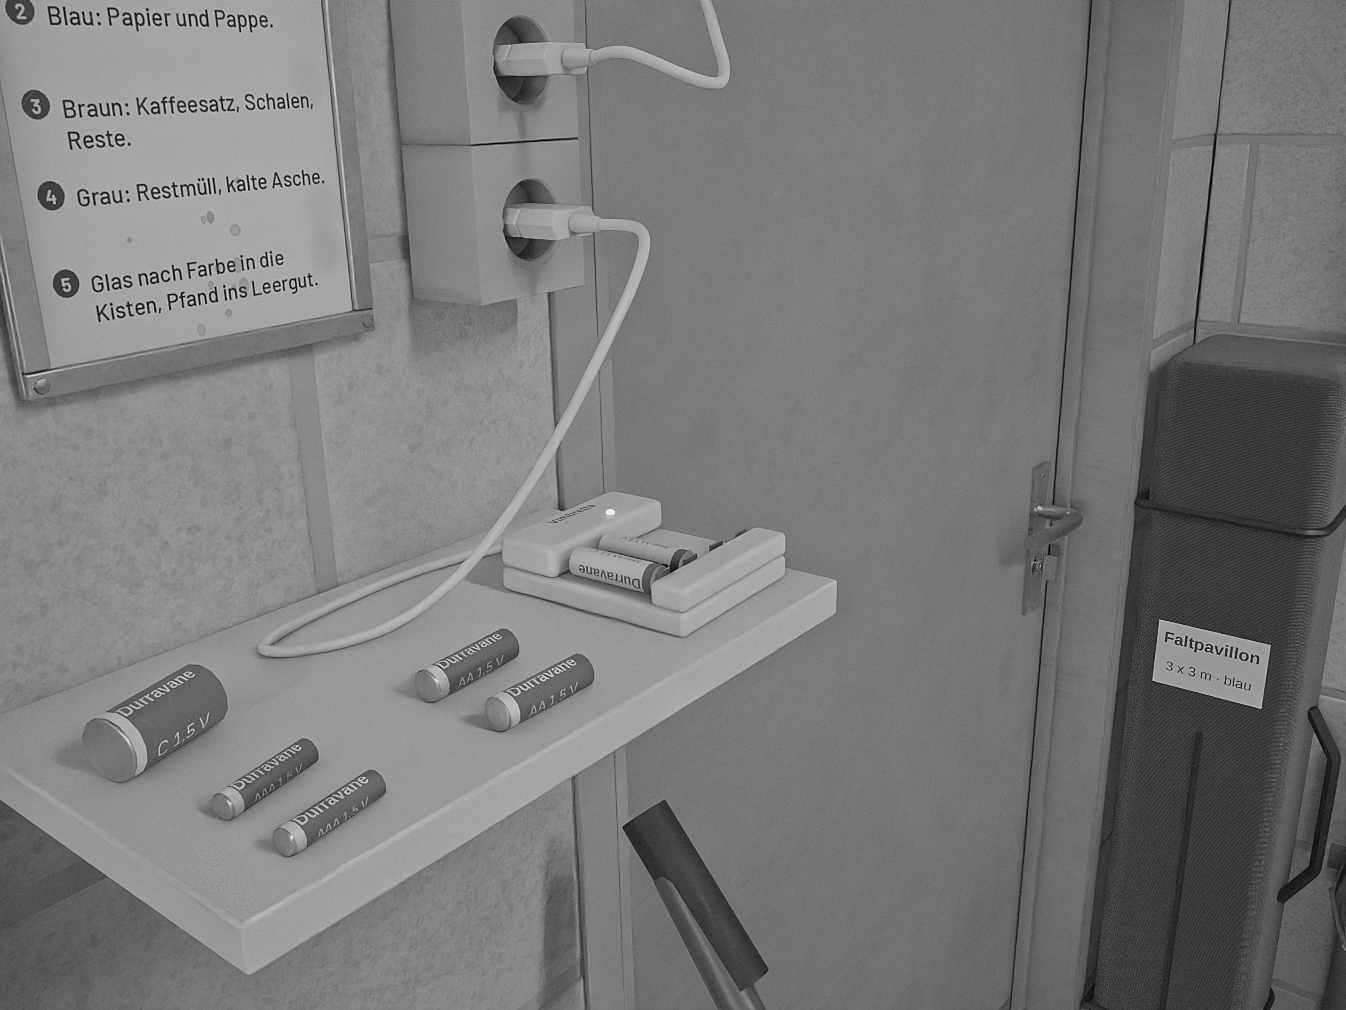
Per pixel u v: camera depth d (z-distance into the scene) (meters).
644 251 0.554
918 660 1.401
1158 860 1.737
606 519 0.626
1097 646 1.671
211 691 0.474
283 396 0.581
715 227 0.959
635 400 0.921
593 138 0.703
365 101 0.586
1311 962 1.860
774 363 1.059
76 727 0.486
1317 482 1.484
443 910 0.732
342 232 0.581
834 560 1.205
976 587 1.495
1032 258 1.449
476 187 0.584
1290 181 1.604
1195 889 1.714
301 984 0.655
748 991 0.715
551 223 0.587
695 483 1.000
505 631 0.533
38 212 0.470
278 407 0.580
